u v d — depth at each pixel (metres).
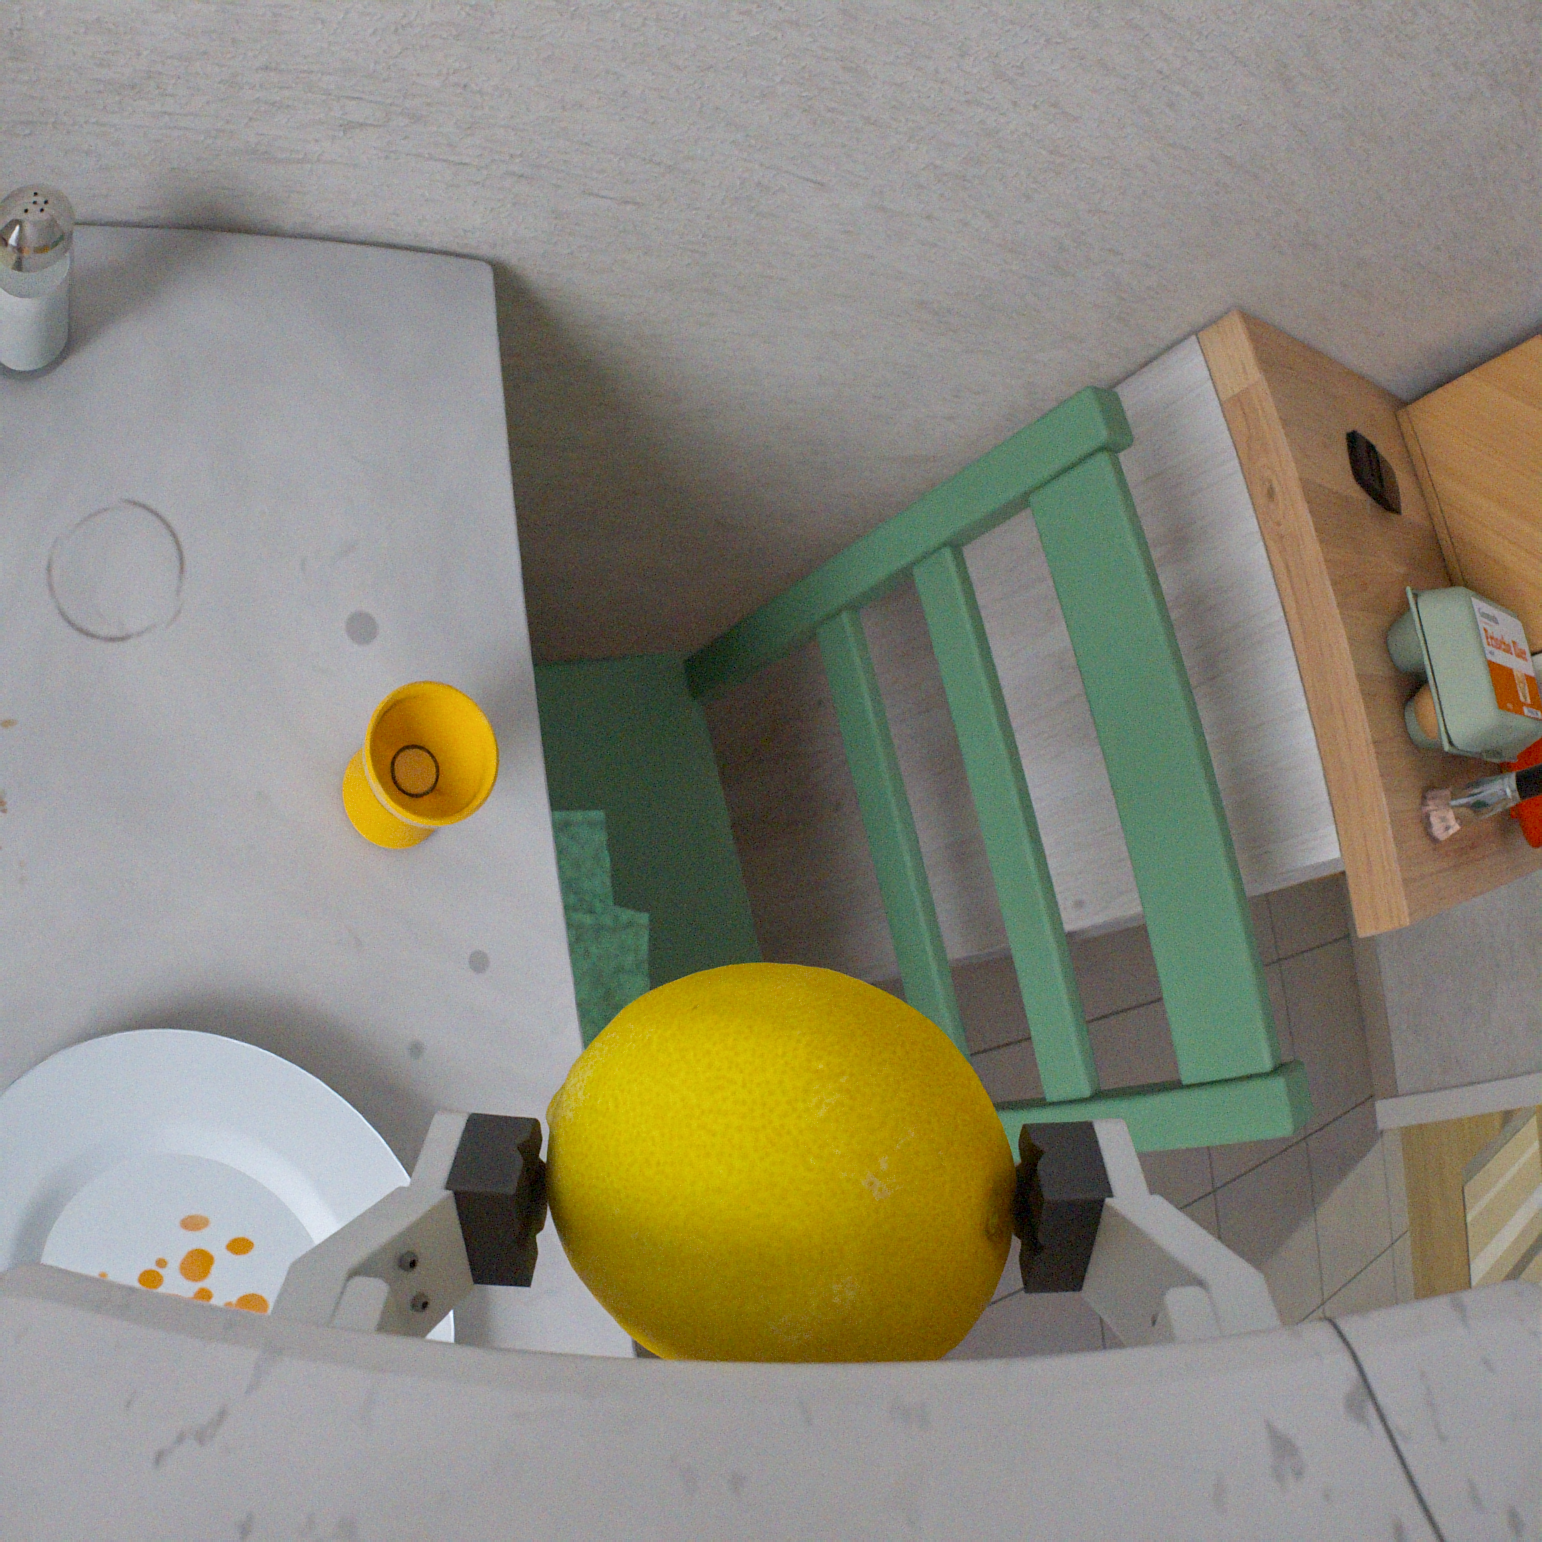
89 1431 0.090
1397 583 0.717
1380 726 0.640
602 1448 0.096
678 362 0.679
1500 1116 2.491
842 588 0.737
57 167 0.390
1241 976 0.534
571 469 0.785
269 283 0.467
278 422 0.456
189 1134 0.358
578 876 0.790
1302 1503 0.084
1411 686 0.686
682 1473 0.093
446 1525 0.087
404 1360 0.104
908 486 0.913
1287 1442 0.090
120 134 0.387
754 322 0.651
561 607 1.031
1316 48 0.447
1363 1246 1.981
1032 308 0.677
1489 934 1.902
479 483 0.502
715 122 0.480
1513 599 0.740
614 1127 0.142
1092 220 0.591
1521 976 1.834
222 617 0.424
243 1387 0.098
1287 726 0.679
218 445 0.438
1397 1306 0.104
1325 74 0.466
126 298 0.427
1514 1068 1.835
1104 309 0.687
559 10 0.395
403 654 0.463
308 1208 0.376
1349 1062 2.077
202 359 0.442
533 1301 0.420
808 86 0.465
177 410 0.431
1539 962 1.800
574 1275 0.432
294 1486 0.088
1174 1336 0.113
